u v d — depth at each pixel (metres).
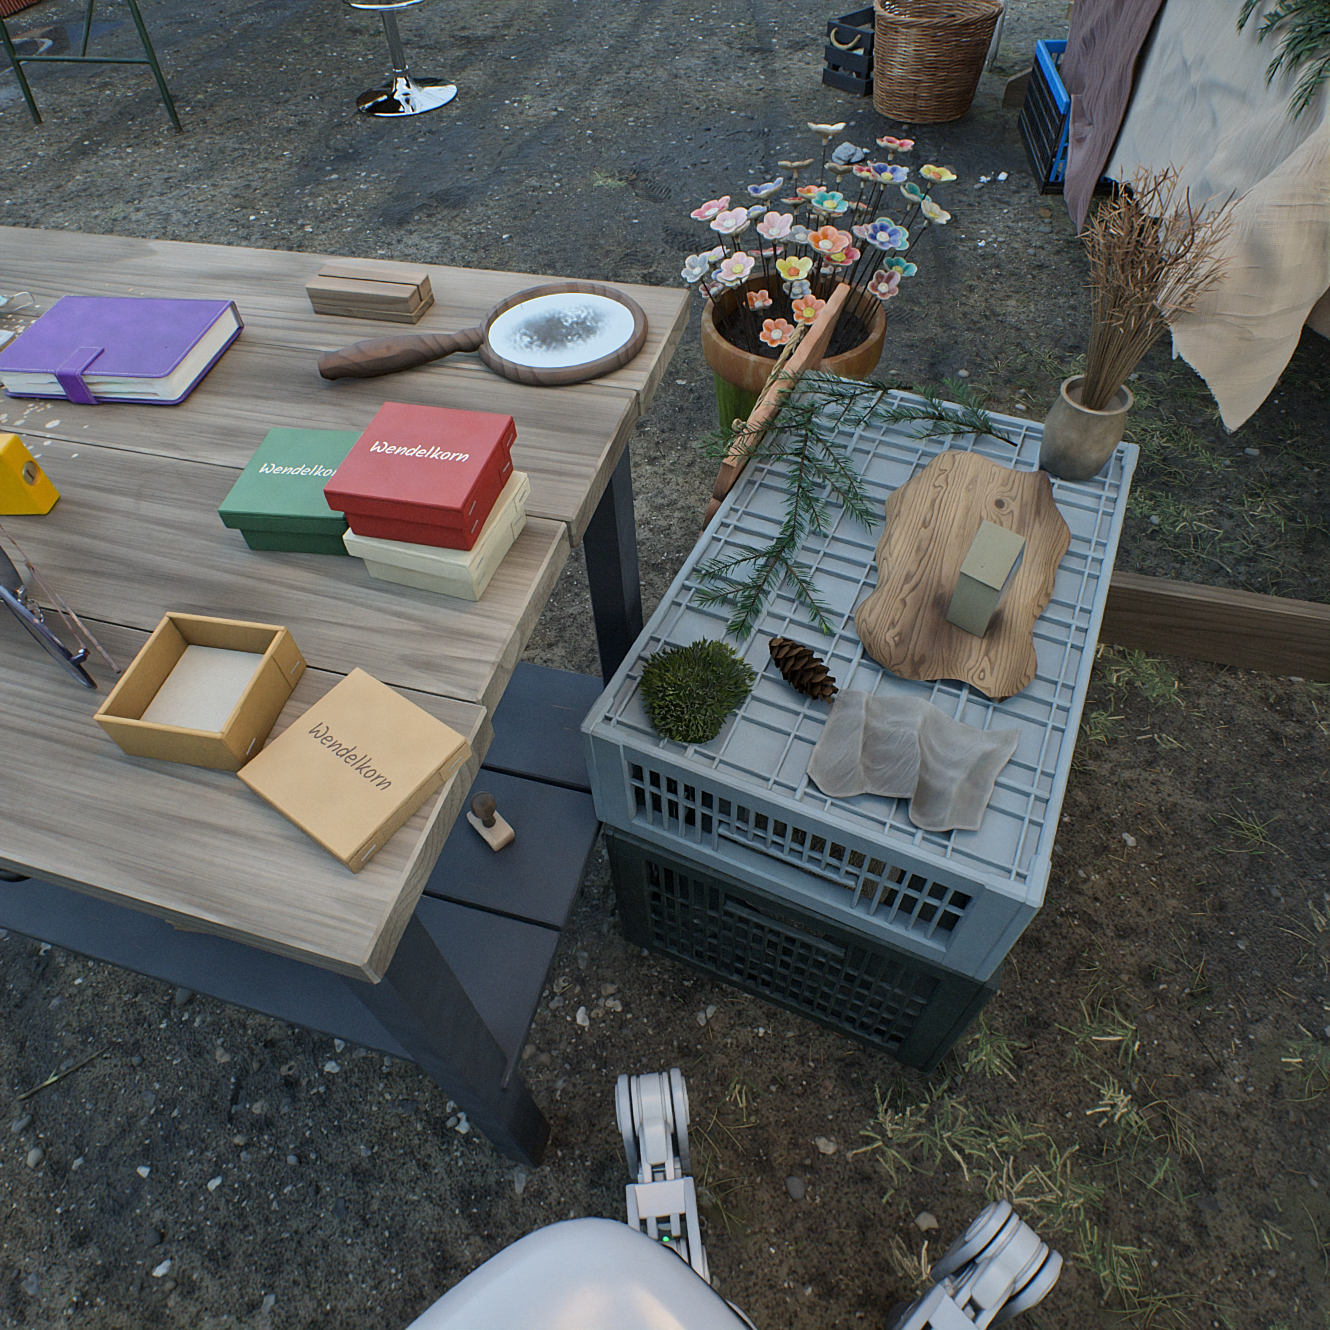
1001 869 0.687
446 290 0.710
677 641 0.853
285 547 0.518
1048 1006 1.057
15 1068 1.068
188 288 0.736
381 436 0.473
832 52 2.902
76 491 0.570
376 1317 0.895
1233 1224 0.906
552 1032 1.068
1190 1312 0.861
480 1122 0.819
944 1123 0.983
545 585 0.512
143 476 0.576
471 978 0.825
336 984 0.828
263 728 0.432
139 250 0.787
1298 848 1.167
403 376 0.634
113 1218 0.961
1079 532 0.920
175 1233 0.950
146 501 0.560
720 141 2.729
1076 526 0.926
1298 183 0.790
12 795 0.423
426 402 0.612
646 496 1.683
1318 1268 0.876
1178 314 0.892
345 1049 1.066
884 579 0.854
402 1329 0.887
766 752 0.768
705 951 1.046
